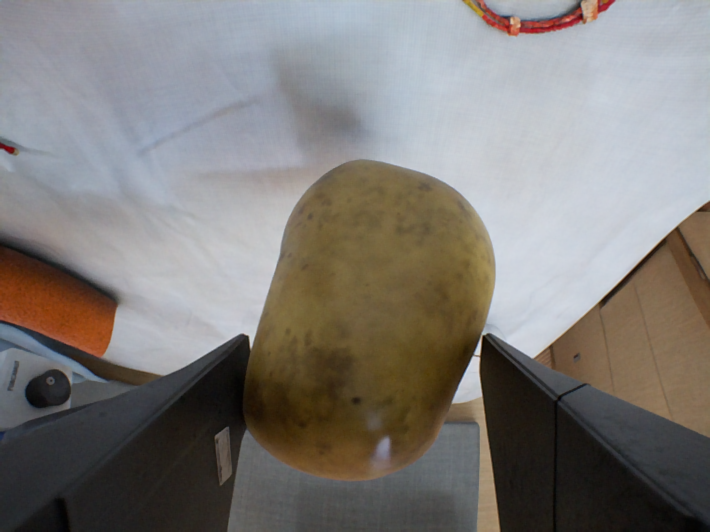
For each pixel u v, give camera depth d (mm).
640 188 177
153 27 122
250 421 80
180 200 223
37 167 195
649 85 124
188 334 449
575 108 142
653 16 105
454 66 136
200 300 354
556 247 236
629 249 230
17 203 230
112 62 134
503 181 190
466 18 116
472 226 96
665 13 104
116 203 229
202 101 158
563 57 122
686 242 957
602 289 284
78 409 94
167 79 145
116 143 179
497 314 331
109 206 233
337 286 79
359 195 91
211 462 71
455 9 113
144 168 198
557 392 59
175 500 54
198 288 333
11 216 246
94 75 139
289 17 122
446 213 93
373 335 74
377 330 75
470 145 173
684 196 177
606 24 108
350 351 72
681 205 184
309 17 122
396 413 73
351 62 140
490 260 99
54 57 131
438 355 80
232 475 81
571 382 62
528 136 162
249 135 177
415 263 86
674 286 1027
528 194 196
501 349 85
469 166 185
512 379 76
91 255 295
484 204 208
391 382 73
